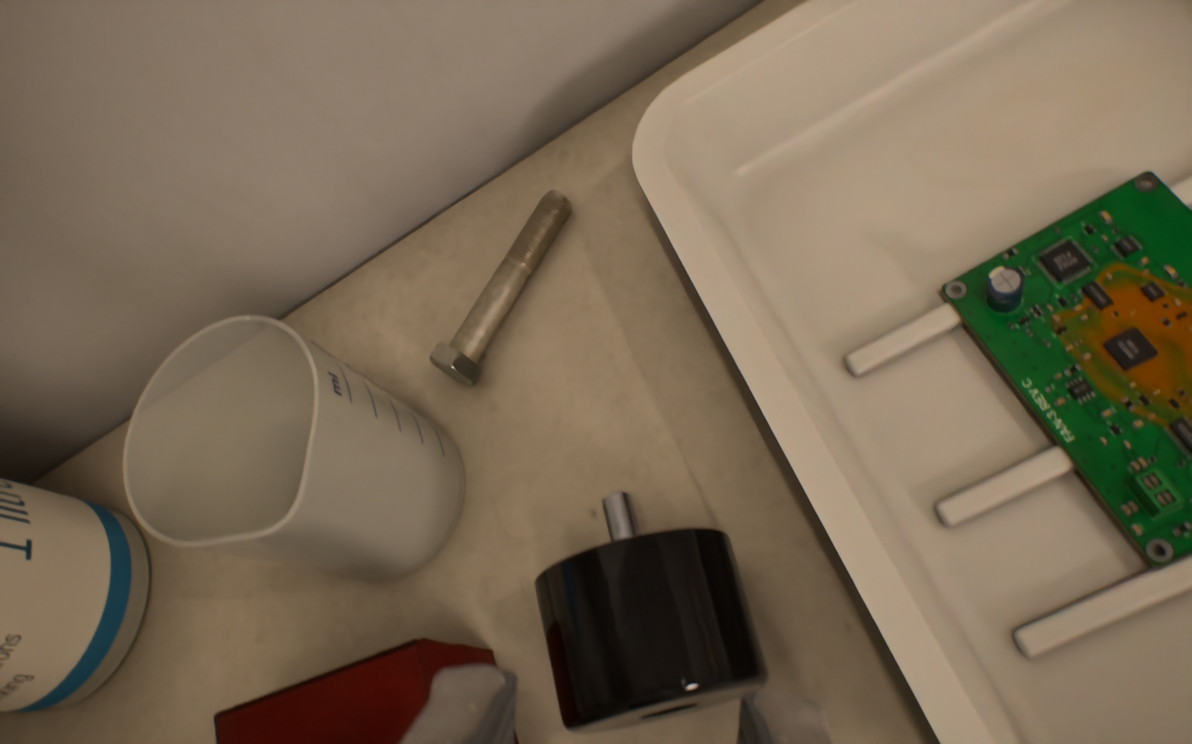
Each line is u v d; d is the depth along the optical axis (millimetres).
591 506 310
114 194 314
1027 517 255
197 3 272
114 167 306
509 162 380
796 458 243
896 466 273
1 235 309
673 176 292
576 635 236
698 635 228
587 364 330
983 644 246
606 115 369
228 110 306
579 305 341
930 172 304
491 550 318
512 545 315
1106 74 293
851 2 290
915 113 314
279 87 306
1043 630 239
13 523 321
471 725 126
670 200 288
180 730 339
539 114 364
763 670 238
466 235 374
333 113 324
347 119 328
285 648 335
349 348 376
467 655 284
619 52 355
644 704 222
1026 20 309
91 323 358
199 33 280
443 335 360
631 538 238
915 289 291
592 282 342
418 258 380
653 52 362
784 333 293
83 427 406
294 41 295
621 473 310
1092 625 235
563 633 240
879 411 281
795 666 267
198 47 283
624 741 277
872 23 297
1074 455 250
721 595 238
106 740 351
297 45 296
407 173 361
